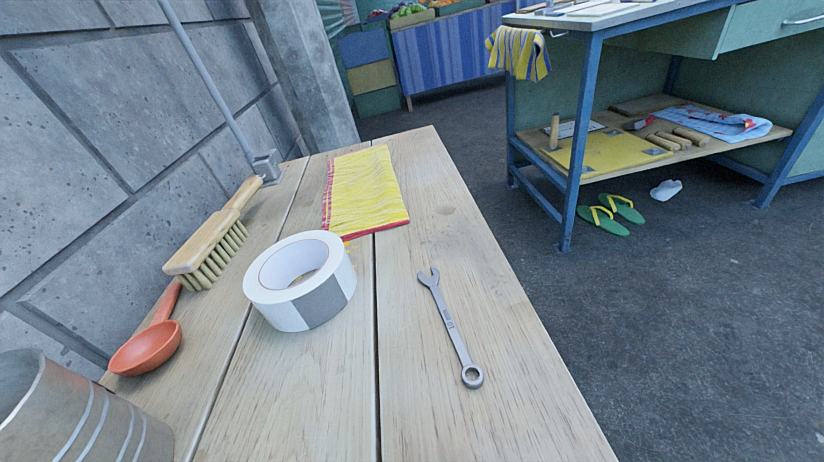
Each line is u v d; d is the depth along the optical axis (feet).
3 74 1.090
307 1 2.801
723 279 3.310
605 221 4.314
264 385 0.911
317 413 0.812
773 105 3.611
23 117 1.118
